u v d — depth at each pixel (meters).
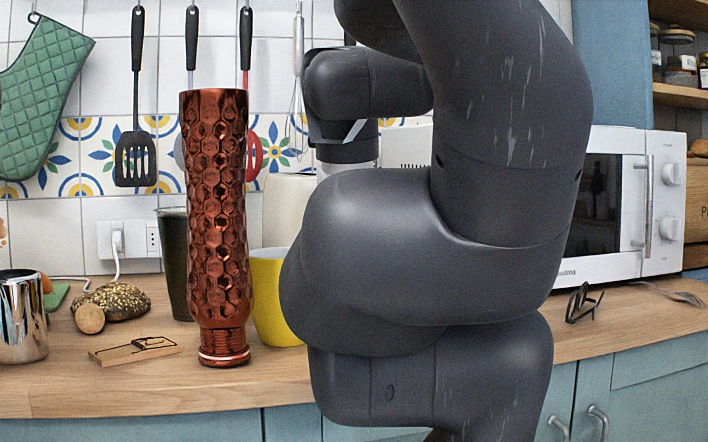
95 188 1.091
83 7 1.051
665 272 1.009
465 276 0.329
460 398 0.394
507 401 0.392
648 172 0.924
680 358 0.814
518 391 0.391
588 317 0.809
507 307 0.344
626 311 0.828
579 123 0.285
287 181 0.858
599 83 1.310
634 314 0.809
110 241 1.081
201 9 1.125
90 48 1.013
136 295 0.830
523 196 0.301
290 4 1.178
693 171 1.214
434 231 0.329
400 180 0.349
